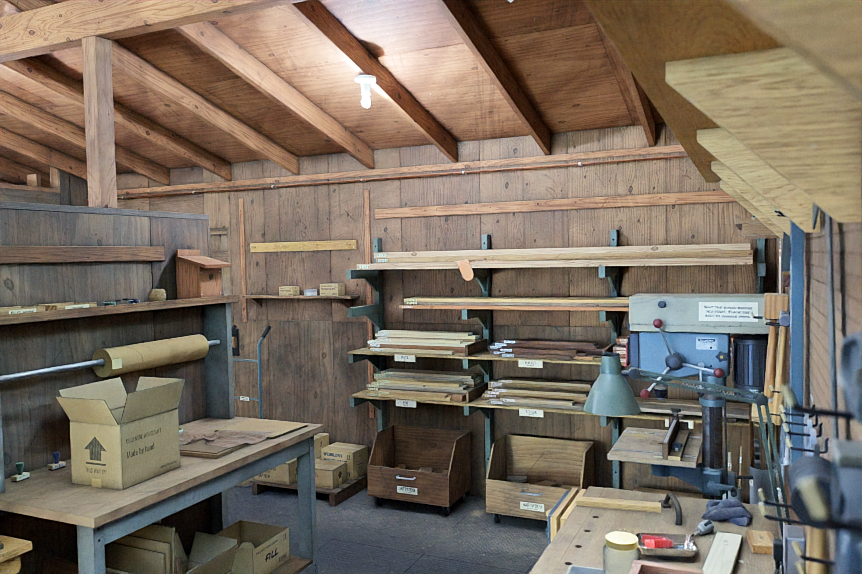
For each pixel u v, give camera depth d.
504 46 3.634
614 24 0.672
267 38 3.748
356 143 4.981
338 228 5.370
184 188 5.961
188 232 3.701
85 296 3.128
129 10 3.091
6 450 2.796
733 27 0.689
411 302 4.768
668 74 0.809
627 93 4.030
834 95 0.742
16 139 5.481
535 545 4.143
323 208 5.417
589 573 1.789
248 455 3.055
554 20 3.366
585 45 3.562
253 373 5.769
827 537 1.087
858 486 0.437
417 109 4.350
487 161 4.839
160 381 2.970
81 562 2.412
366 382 5.332
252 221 5.701
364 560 3.987
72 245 3.069
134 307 3.139
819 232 1.207
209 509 3.841
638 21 0.665
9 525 2.807
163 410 2.808
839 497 0.467
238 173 5.736
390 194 5.173
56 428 2.997
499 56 3.723
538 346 4.578
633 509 2.244
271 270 5.646
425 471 4.913
